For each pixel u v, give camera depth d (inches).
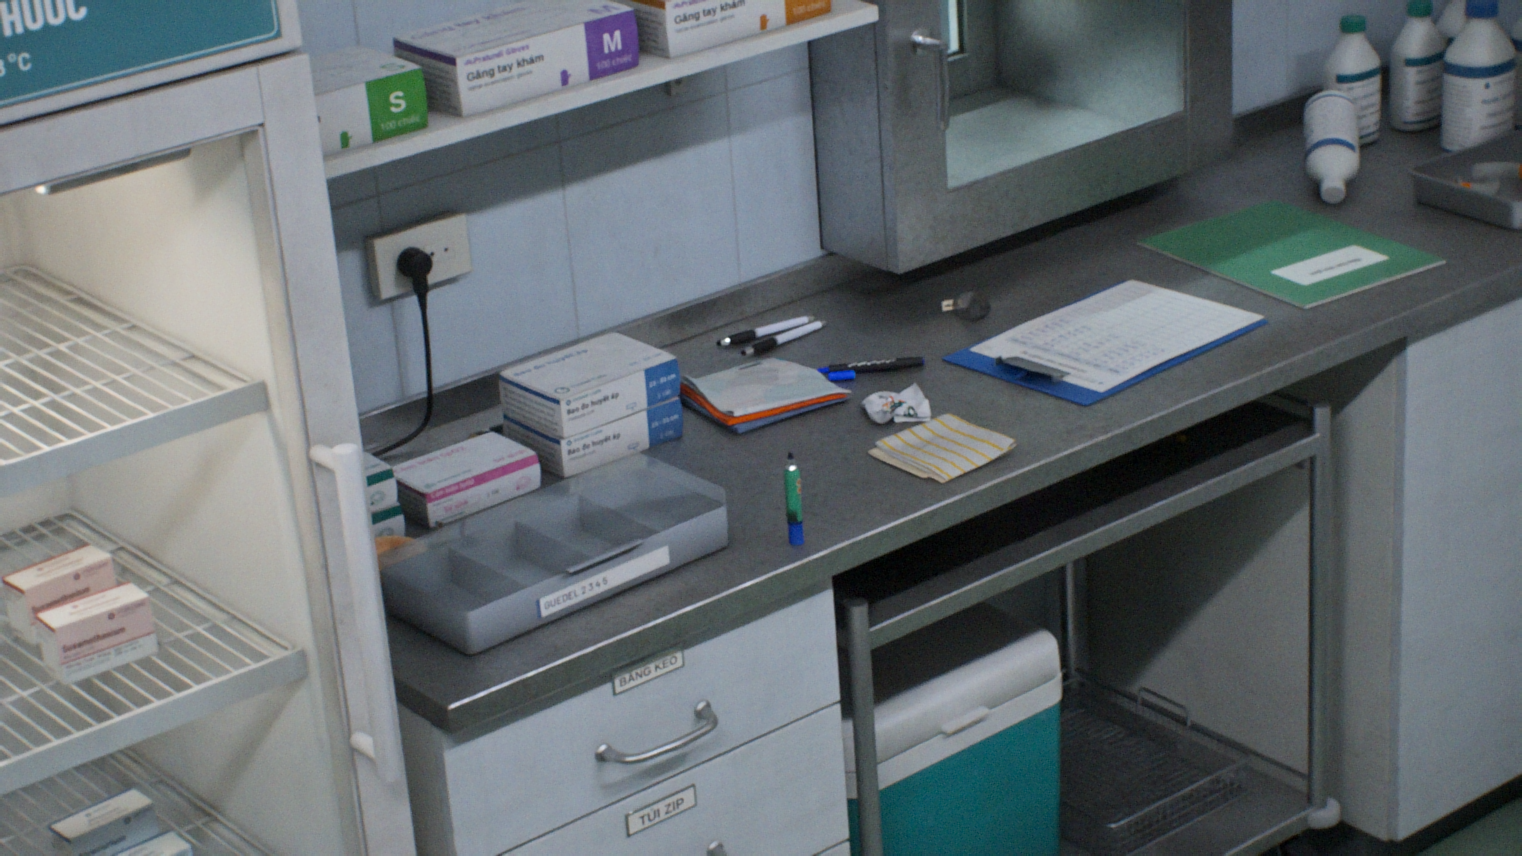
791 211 149.99
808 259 151.62
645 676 121.63
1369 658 156.05
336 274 103.62
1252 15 167.29
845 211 149.46
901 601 133.41
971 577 135.15
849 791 140.19
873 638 131.44
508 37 124.35
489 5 135.12
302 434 104.85
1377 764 158.08
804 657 127.16
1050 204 152.95
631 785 122.97
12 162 94.85
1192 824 154.90
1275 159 166.14
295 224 102.01
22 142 94.87
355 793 110.83
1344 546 154.90
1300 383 153.69
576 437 132.52
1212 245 153.76
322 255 103.04
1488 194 153.71
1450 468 152.37
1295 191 161.15
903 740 141.09
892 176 145.67
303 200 101.94
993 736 145.19
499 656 117.72
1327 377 152.06
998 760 145.98
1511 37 165.09
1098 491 142.63
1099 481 143.65
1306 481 155.58
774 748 127.59
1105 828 151.43
